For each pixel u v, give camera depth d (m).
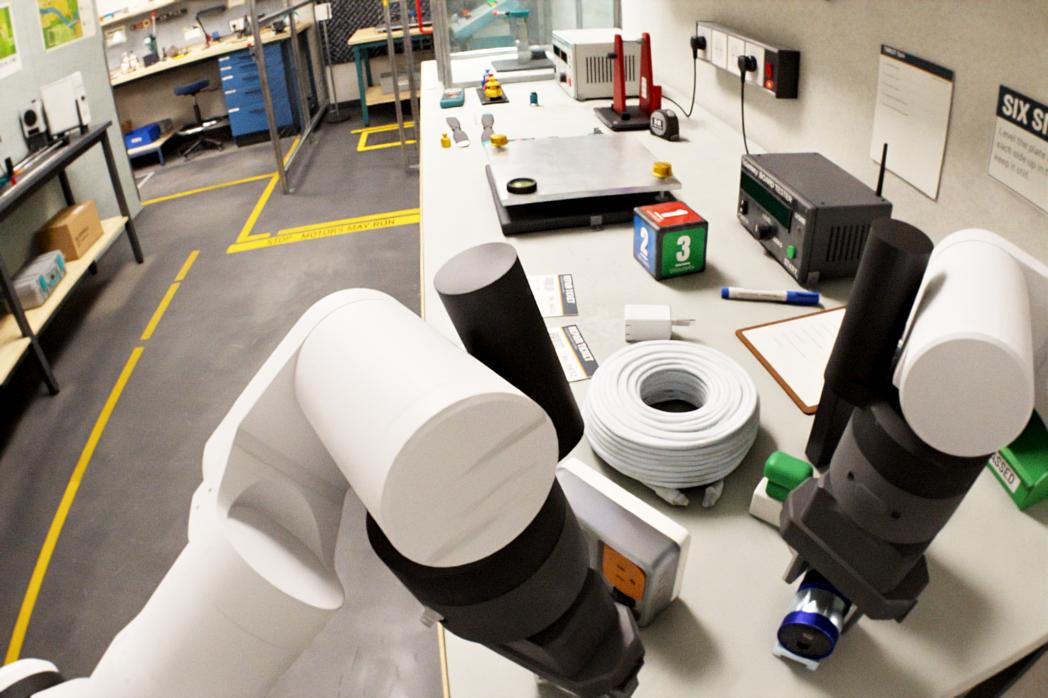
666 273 0.869
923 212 0.843
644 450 0.547
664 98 1.717
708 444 0.536
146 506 1.720
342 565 1.555
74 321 2.726
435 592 0.257
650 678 0.420
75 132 2.717
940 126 0.752
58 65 2.737
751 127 1.384
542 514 0.260
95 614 1.374
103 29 4.603
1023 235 0.633
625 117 1.472
